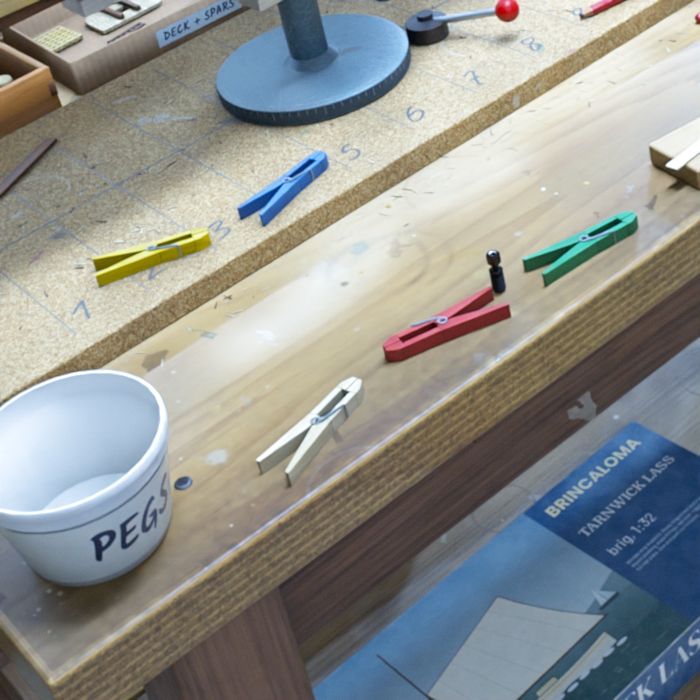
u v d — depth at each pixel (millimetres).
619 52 1052
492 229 900
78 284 911
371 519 843
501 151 973
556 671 1240
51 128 1095
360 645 1395
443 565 1457
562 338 822
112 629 691
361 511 764
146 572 718
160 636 704
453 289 858
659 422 1562
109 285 903
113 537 698
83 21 1289
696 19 1060
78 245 949
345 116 1019
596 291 830
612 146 951
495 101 997
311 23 1047
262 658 802
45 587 723
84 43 1249
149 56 1195
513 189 933
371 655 1294
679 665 1256
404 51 1054
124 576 719
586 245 852
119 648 690
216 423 801
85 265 927
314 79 1044
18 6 895
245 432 790
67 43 1246
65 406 765
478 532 1484
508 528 1386
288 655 814
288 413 795
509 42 1060
